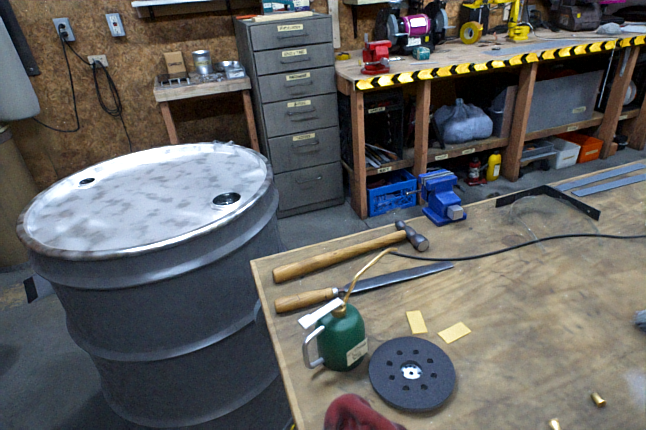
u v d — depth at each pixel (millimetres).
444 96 3102
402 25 2403
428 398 559
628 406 546
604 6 2974
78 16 2196
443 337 663
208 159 1293
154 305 917
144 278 866
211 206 1012
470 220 959
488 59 2231
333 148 2442
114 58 2337
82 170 1217
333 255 835
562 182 1087
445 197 945
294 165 2408
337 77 2250
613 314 683
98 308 919
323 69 2203
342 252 842
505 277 780
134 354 980
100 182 1196
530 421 536
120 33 2248
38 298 2054
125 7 2245
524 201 1016
